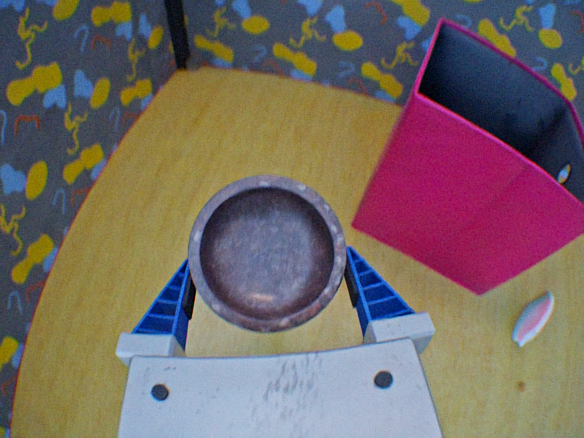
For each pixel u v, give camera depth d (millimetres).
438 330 420
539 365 380
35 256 379
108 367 364
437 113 248
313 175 540
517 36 380
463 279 439
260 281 161
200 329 407
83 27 331
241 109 611
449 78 444
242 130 583
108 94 469
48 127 348
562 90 415
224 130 581
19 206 326
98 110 457
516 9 333
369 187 400
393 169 343
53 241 422
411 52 520
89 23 339
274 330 140
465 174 285
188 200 503
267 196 160
